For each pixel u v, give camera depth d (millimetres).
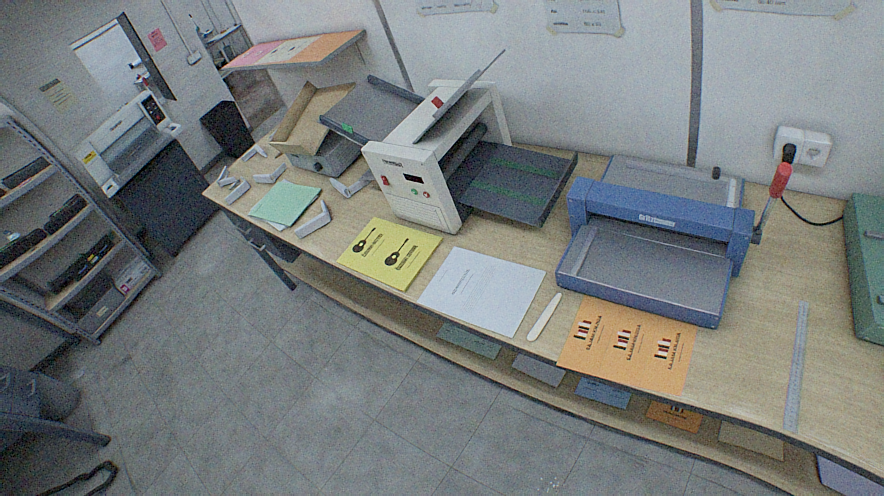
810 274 794
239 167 2095
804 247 851
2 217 2304
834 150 840
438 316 1102
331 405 1869
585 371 852
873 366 618
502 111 1371
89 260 2574
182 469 1702
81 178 2719
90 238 2808
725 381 711
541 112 1386
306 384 1995
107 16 3051
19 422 1612
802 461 966
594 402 1377
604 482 1276
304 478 1580
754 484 1085
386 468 1559
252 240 2068
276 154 2062
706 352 777
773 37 780
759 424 618
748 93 914
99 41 5919
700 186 1036
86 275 2547
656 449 1303
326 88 1837
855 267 723
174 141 3095
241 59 1924
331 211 1560
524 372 1552
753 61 851
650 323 883
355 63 1748
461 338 1753
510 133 1537
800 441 577
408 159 1127
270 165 1993
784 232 907
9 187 2175
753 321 780
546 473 1379
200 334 2458
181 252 3268
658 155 1228
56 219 2370
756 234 787
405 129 1245
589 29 1075
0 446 1615
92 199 2608
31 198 2415
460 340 1747
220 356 2273
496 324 1012
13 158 2303
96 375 2383
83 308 2771
